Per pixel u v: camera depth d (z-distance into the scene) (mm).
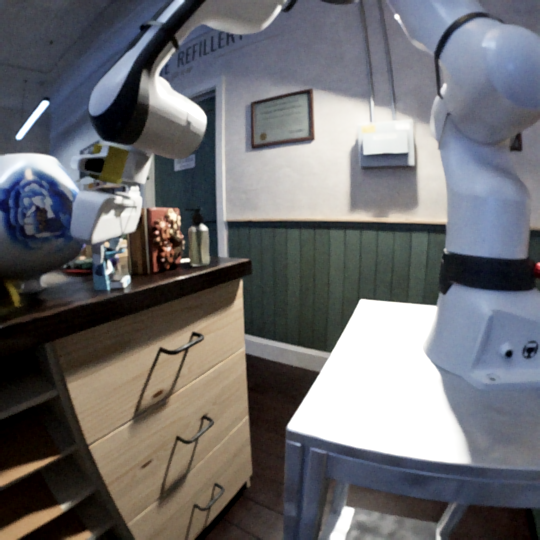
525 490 126
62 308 331
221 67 1837
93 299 378
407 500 762
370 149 1330
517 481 131
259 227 1870
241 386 789
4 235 297
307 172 1648
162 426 522
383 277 1501
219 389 696
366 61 1314
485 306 249
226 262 698
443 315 306
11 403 291
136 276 543
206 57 1893
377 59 1302
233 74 1796
